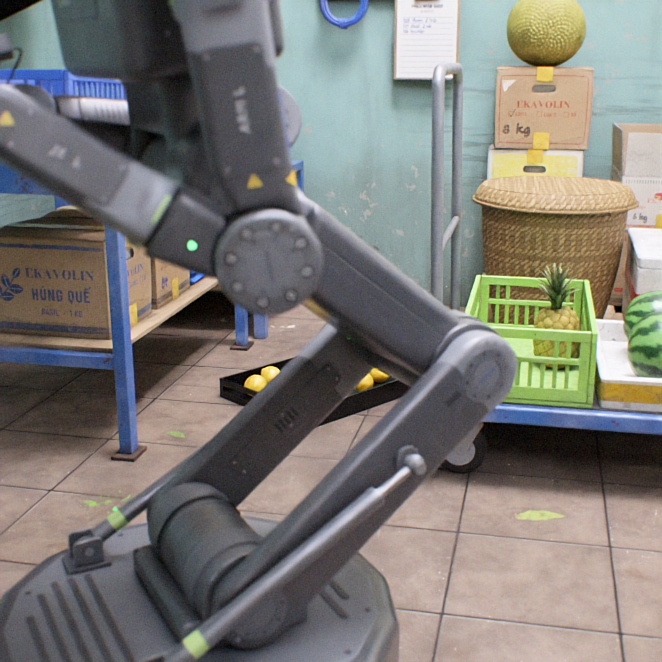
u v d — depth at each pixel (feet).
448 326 3.816
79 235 7.504
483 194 8.803
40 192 6.588
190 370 9.535
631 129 10.786
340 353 4.456
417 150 11.525
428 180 11.595
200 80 2.590
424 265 11.895
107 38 2.967
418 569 5.839
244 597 3.443
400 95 11.390
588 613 5.362
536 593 5.568
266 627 3.608
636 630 5.197
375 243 11.953
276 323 11.191
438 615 5.356
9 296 7.645
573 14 9.509
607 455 7.494
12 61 10.237
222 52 2.567
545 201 8.320
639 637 5.133
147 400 8.702
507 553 6.020
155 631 3.789
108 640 3.729
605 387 6.641
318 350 4.399
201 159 3.120
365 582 4.144
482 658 4.965
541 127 9.756
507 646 5.066
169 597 3.805
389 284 3.637
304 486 6.969
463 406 3.788
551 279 7.218
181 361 9.813
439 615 5.356
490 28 10.962
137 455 7.432
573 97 9.621
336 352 4.445
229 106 2.609
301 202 3.475
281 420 4.394
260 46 2.576
